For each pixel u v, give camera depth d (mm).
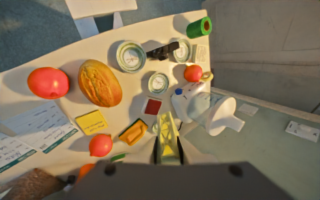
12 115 188
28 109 201
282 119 383
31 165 241
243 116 479
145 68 319
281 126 361
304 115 347
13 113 187
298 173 234
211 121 263
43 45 677
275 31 755
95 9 245
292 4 613
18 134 202
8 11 529
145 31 276
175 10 1104
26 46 623
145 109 350
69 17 697
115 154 382
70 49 208
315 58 630
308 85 796
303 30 628
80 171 310
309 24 599
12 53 597
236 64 1260
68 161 299
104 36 233
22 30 583
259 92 1251
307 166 239
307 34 622
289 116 381
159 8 1013
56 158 275
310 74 702
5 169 212
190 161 57
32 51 652
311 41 620
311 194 202
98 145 268
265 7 741
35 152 236
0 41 553
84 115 268
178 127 529
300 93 869
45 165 263
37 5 577
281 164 265
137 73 312
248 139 376
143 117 389
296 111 374
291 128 330
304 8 584
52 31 675
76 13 228
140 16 960
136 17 947
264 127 389
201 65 440
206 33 298
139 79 323
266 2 721
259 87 1223
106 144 283
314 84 762
